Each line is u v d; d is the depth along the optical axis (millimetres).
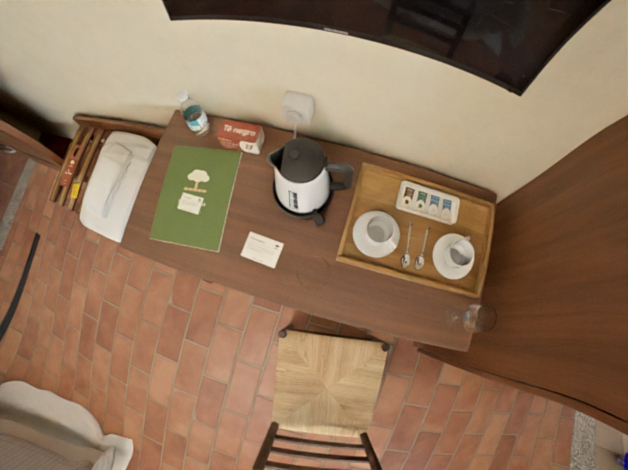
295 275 959
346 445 996
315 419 1144
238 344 1639
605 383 379
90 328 1641
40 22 672
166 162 1042
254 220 995
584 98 468
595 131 530
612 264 432
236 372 1606
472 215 983
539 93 527
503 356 758
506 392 1541
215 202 1000
